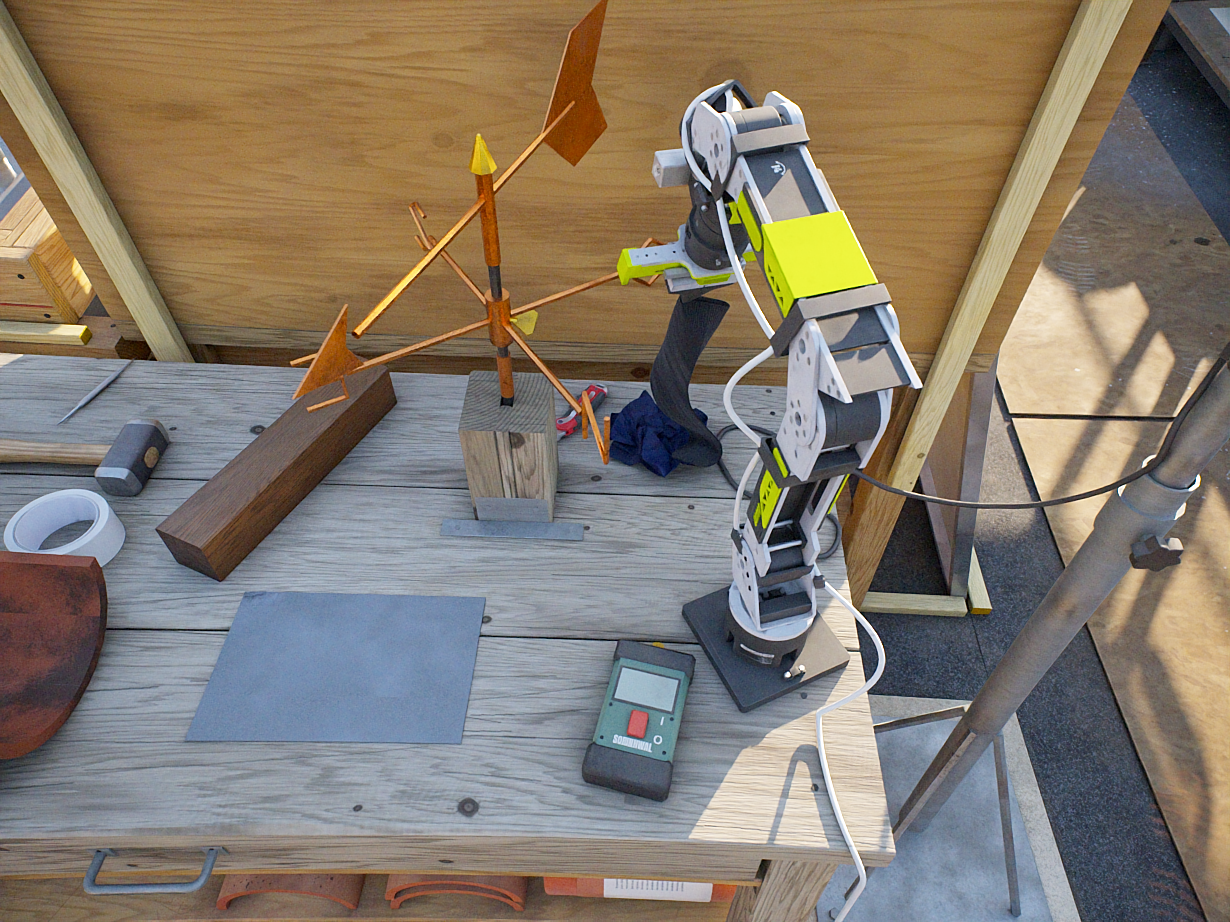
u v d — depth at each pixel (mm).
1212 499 2271
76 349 1405
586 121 1008
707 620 1020
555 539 1111
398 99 1091
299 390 653
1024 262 1239
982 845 1666
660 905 1431
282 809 895
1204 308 2750
